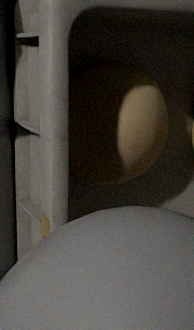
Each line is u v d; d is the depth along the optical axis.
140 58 0.441
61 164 0.334
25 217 0.423
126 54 0.434
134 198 0.469
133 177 0.427
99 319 0.076
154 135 0.407
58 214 0.341
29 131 0.407
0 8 0.393
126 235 0.086
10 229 0.436
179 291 0.078
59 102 0.324
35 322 0.079
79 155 0.398
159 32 0.443
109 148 0.393
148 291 0.077
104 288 0.078
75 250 0.086
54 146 0.329
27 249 0.430
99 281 0.079
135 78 0.403
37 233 0.409
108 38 0.425
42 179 0.350
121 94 0.391
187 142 0.480
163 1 0.339
